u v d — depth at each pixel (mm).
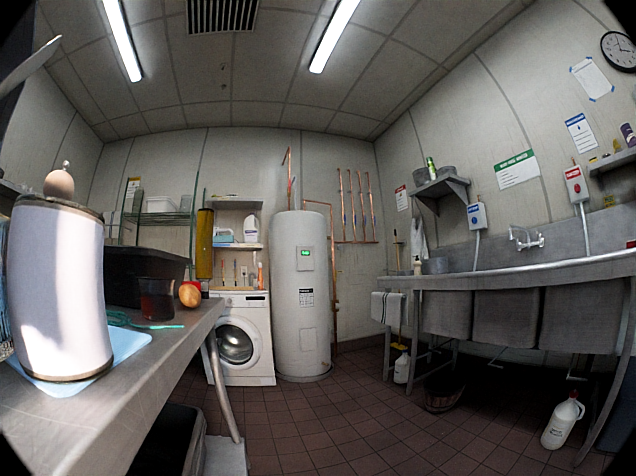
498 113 989
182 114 1891
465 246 1482
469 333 854
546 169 698
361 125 2555
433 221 1928
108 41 452
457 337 901
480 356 1171
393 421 896
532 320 477
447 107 1524
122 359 102
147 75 1088
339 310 2427
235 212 2258
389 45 1205
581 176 399
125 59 715
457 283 917
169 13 562
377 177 2860
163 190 2023
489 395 773
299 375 1653
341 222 2596
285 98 2004
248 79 1626
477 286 787
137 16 422
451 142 1585
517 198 991
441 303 1066
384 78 1659
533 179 825
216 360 597
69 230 60
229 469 352
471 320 864
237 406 1109
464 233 1544
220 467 349
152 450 251
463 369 1298
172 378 143
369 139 2889
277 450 685
